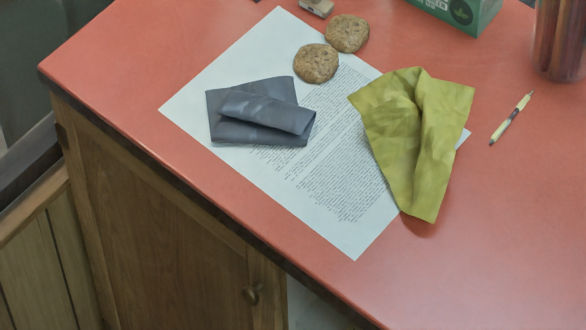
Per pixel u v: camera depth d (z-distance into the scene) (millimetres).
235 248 1724
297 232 1625
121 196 1936
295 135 1720
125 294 2195
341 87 1803
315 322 1816
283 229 1629
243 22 1903
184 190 1711
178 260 1916
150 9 1929
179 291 1990
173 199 1783
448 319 1527
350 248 1605
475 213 1640
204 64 1842
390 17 1904
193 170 1701
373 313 1536
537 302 1540
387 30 1884
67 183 2097
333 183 1680
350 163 1704
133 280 2121
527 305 1537
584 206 1643
